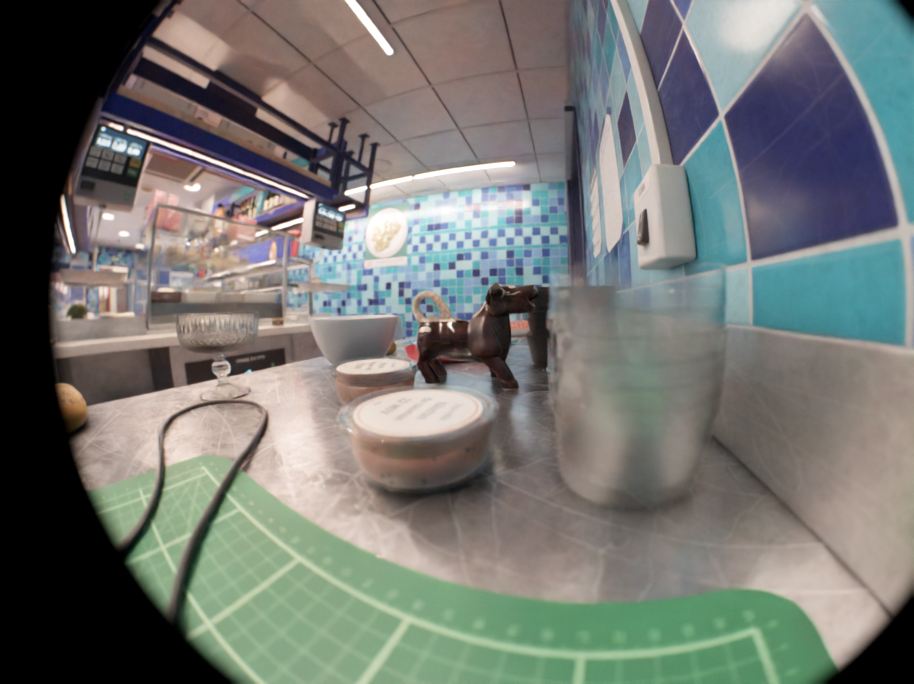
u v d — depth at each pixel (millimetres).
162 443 70
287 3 512
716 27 106
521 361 469
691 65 158
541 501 117
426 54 1223
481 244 3497
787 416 91
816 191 79
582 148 1182
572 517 104
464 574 71
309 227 1621
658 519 95
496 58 1335
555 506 113
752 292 142
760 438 109
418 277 3604
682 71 176
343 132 1697
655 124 245
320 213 1682
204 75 460
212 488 66
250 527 58
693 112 181
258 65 805
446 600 56
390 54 1123
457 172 2991
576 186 2307
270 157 1096
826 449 62
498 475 141
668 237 220
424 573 66
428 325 328
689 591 53
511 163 2793
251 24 500
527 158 2744
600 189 760
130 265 2128
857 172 53
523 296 320
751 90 103
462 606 54
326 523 82
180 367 578
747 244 144
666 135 244
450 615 50
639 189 267
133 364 474
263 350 1077
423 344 321
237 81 821
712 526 81
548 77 1529
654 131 245
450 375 373
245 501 71
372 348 378
